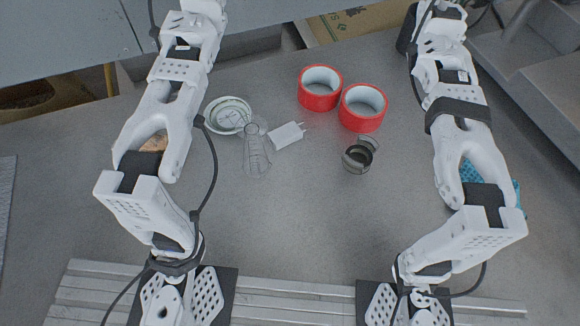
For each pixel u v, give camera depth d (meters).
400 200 0.598
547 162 0.653
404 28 0.753
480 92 0.334
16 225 0.546
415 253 0.349
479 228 0.261
